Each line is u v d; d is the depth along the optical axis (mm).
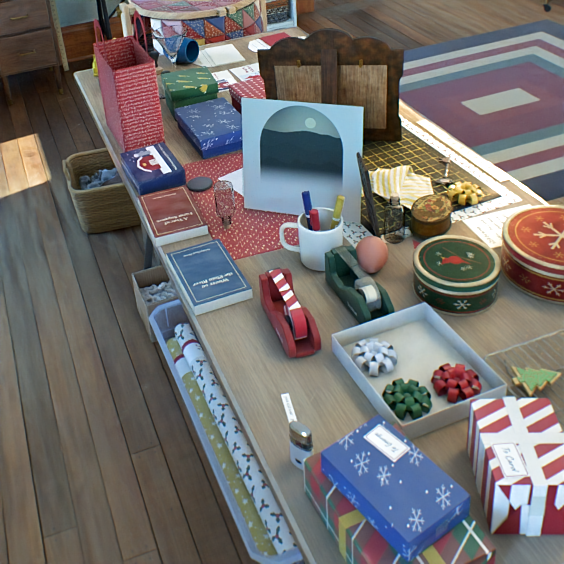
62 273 2729
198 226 1566
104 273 2706
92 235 2921
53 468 1996
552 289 1291
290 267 1455
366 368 1206
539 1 4693
